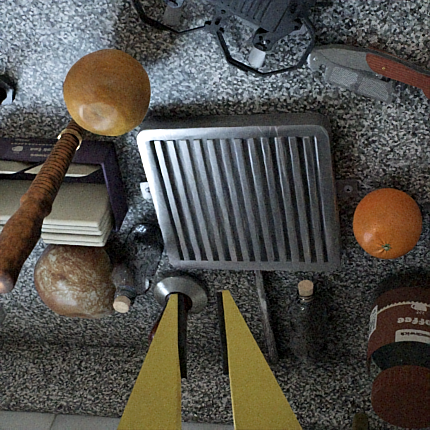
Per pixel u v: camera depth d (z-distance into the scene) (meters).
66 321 0.966
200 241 0.834
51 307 0.865
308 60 0.669
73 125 0.714
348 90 0.694
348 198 0.769
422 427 0.750
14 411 0.950
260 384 0.237
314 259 0.800
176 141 0.758
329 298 0.859
